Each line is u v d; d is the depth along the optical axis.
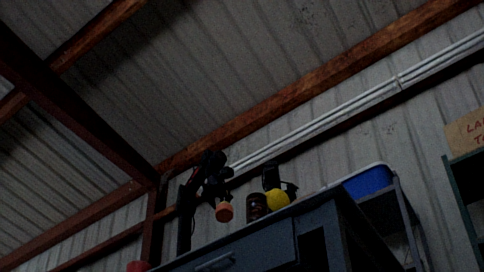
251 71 4.802
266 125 5.077
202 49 4.635
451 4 4.030
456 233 3.216
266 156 4.445
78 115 4.810
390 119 4.040
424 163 3.665
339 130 4.315
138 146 5.607
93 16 4.450
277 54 4.652
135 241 5.566
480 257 2.367
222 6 4.344
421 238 3.129
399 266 1.536
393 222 3.164
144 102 5.124
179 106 5.151
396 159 3.813
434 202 3.460
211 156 1.808
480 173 2.791
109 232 6.030
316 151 4.408
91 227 6.375
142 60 4.752
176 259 1.457
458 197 2.592
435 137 3.680
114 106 5.205
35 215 6.615
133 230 5.294
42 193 6.261
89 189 6.176
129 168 5.222
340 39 4.540
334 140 4.328
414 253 2.599
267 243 1.290
